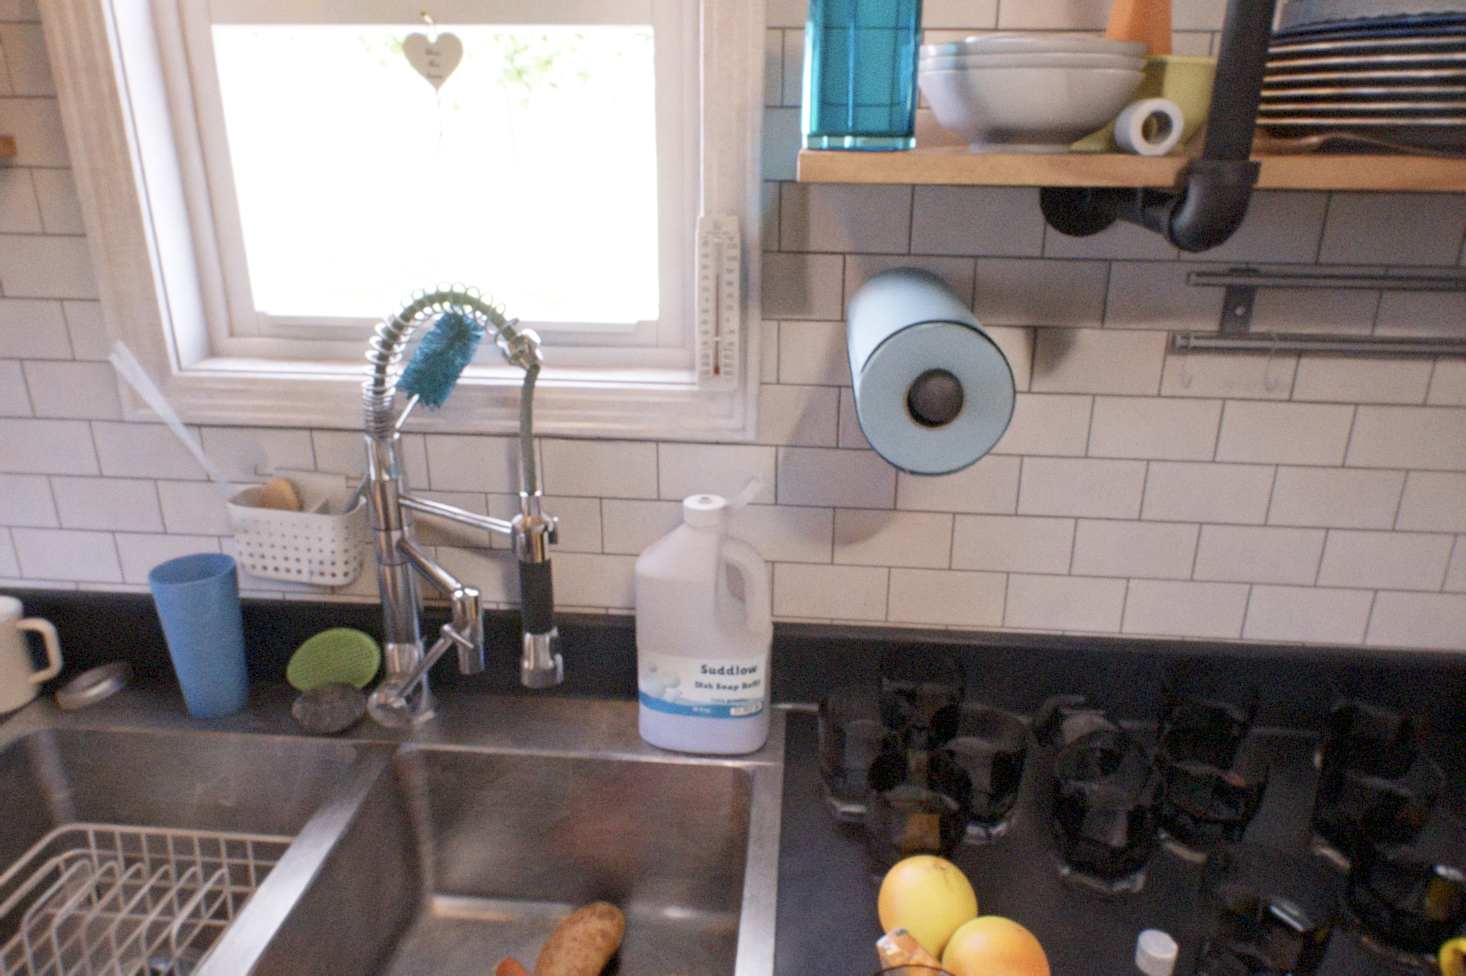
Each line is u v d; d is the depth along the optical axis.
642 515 1.062
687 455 1.034
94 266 0.996
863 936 0.792
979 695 1.076
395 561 0.997
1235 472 0.992
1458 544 0.999
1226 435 0.981
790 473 1.031
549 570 0.906
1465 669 1.019
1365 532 1.003
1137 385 0.971
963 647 1.058
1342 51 0.664
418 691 1.035
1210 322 0.945
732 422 1.001
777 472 1.033
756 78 0.886
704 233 0.930
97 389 1.063
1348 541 1.008
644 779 1.018
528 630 0.918
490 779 1.033
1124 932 0.798
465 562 1.098
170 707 1.088
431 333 0.955
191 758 1.056
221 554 1.074
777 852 0.878
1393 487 0.985
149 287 1.009
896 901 0.751
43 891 1.077
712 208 0.936
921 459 0.703
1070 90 0.631
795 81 0.902
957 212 0.930
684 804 1.024
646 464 1.041
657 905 1.069
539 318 1.053
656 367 1.063
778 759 1.008
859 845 0.893
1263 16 0.560
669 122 0.987
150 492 1.101
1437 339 0.918
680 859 1.047
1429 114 0.645
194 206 1.045
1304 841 0.903
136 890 1.105
